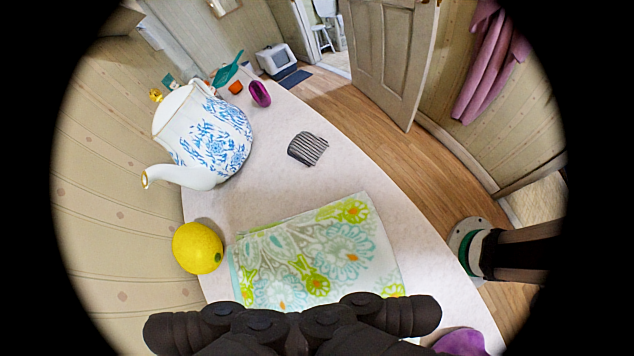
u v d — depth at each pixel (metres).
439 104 0.735
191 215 0.252
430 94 0.749
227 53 1.538
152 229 0.180
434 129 0.899
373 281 0.107
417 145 0.966
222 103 0.189
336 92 1.403
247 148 0.219
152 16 0.485
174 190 0.291
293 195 0.206
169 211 0.244
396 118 1.029
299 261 0.136
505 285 0.354
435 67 0.577
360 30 0.736
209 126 0.164
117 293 0.063
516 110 0.265
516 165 0.376
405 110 0.875
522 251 0.231
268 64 1.550
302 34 1.355
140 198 0.185
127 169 0.175
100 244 0.074
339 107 1.308
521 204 0.482
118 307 0.053
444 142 0.875
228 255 0.155
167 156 0.321
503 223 0.530
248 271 0.143
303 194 0.203
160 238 0.187
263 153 0.252
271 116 0.285
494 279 0.357
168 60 0.590
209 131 0.165
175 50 0.817
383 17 0.502
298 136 0.215
